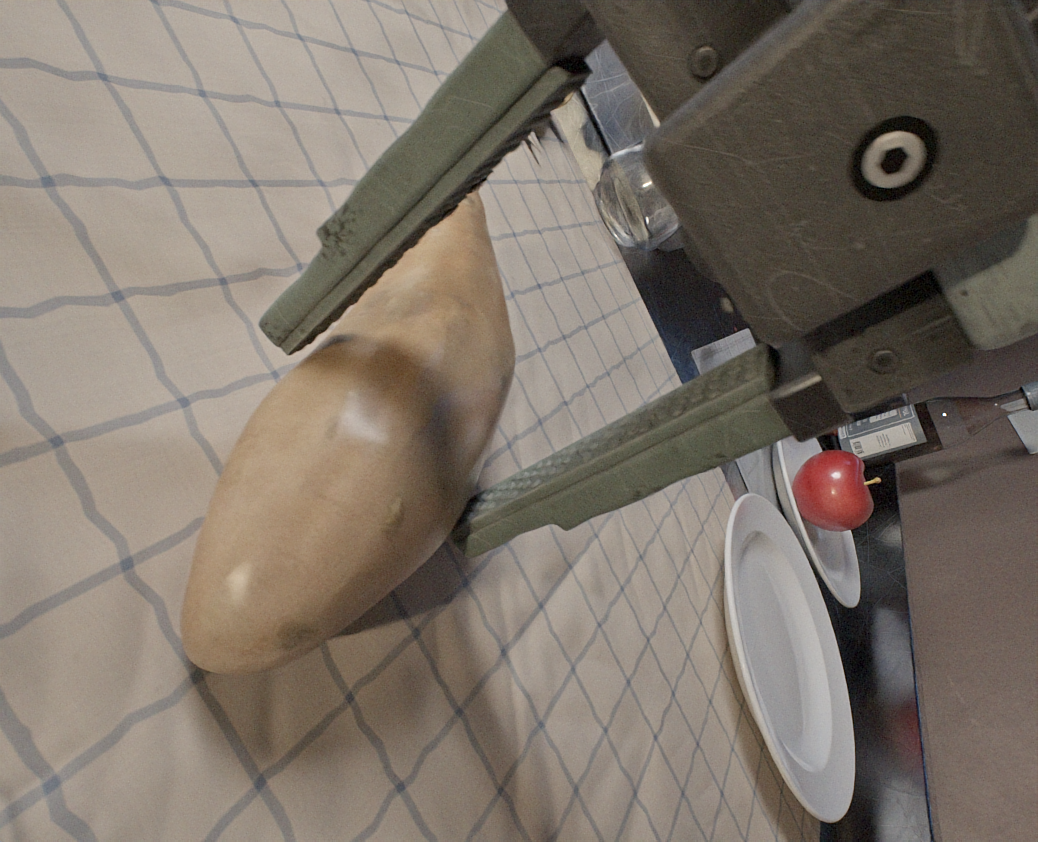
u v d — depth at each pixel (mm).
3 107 146
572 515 152
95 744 122
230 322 175
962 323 92
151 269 161
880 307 94
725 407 123
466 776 190
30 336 135
